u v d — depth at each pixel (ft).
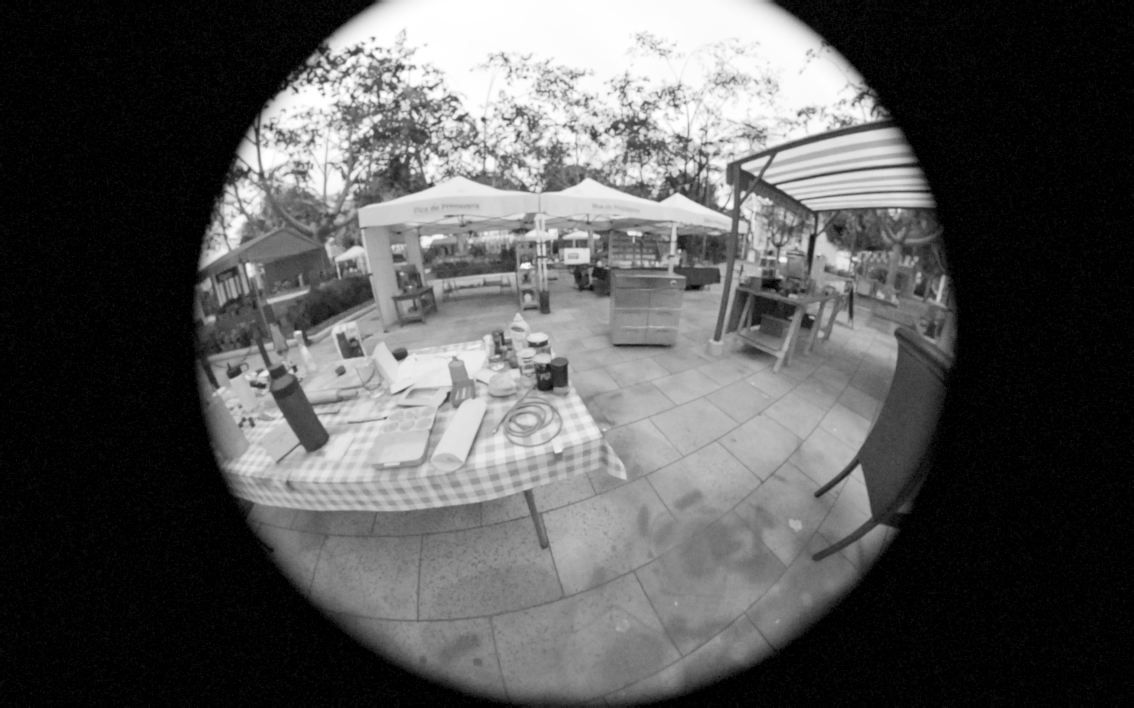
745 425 4.427
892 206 4.330
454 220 17.815
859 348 7.342
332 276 71.239
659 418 4.975
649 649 1.140
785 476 2.982
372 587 1.411
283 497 0.884
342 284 14.647
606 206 12.613
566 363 2.192
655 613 1.552
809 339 6.998
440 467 1.405
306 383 2.190
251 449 0.933
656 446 4.201
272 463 0.946
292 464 1.042
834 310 7.615
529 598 1.800
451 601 1.600
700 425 4.634
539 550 2.430
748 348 8.275
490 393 2.266
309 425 1.238
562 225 21.548
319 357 7.697
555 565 2.239
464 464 1.468
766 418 4.513
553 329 10.891
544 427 1.873
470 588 1.818
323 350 8.450
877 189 3.911
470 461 1.500
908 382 1.147
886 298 8.680
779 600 1.201
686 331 10.308
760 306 8.476
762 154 4.669
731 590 1.585
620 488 3.382
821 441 3.436
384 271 11.372
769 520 2.337
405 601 1.415
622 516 2.905
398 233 13.037
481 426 1.862
